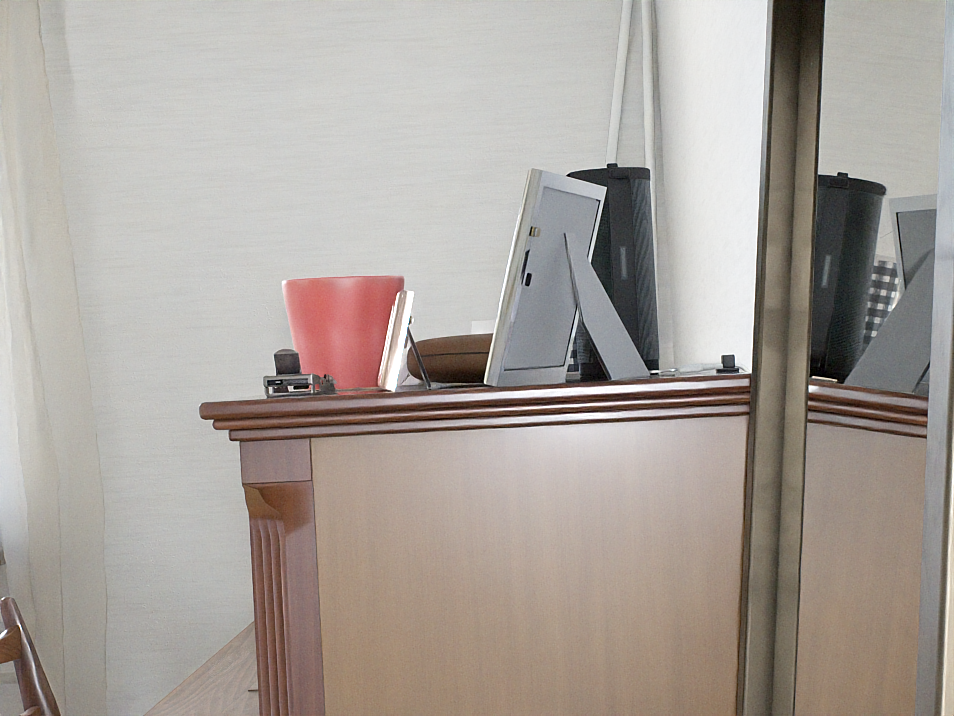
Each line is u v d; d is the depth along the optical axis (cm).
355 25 400.9
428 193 400.4
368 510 163.8
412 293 170.0
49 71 402.9
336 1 401.0
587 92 399.3
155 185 402.2
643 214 202.8
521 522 163.4
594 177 201.8
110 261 402.5
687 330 350.6
